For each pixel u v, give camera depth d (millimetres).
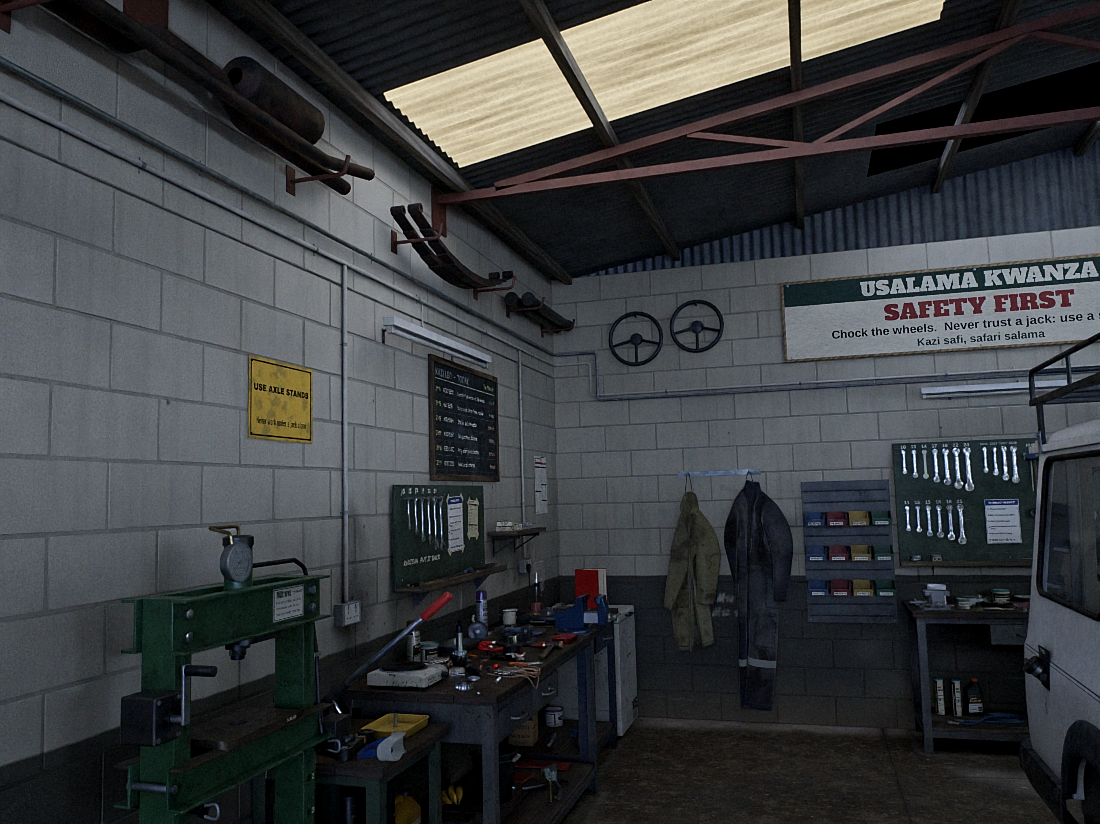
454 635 4744
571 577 6741
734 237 6704
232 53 3113
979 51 4421
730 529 6411
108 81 2532
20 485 2175
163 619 2110
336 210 3767
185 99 2860
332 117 3777
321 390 3569
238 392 3044
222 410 2953
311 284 3539
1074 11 3962
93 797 2339
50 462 2266
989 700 5835
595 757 4861
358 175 3552
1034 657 2930
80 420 2370
